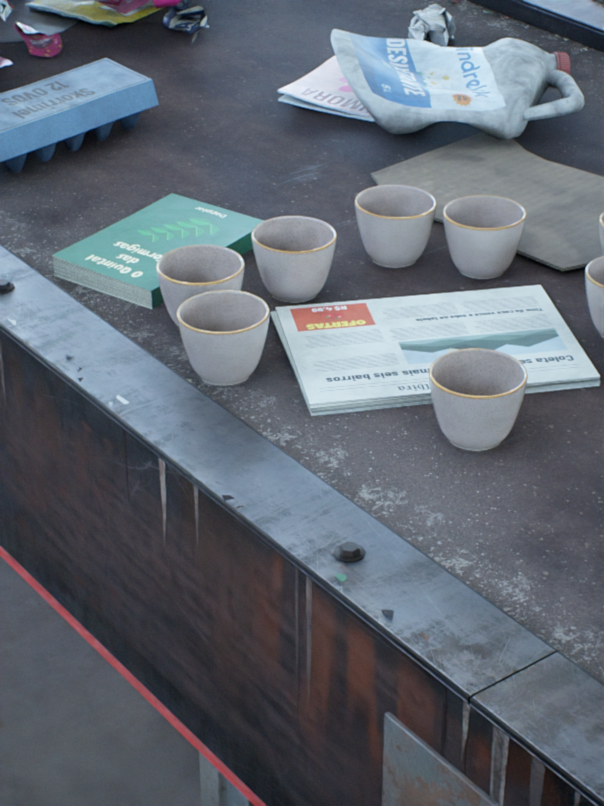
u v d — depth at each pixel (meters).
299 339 1.782
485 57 2.324
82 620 1.831
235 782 1.527
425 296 1.863
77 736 2.527
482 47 2.571
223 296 1.751
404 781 1.376
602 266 1.818
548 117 2.240
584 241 1.983
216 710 1.631
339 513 1.473
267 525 1.458
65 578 1.833
